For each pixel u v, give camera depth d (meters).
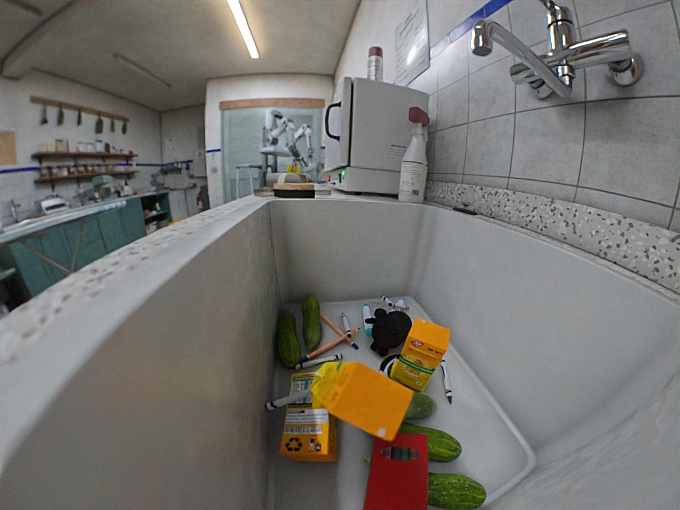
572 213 0.175
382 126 0.488
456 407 0.191
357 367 0.116
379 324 0.296
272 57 1.830
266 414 0.174
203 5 0.775
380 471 0.110
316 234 0.381
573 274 0.118
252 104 2.387
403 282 0.449
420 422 0.181
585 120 0.125
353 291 0.437
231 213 0.209
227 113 2.386
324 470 0.133
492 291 0.232
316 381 0.175
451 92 0.417
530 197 0.252
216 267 0.120
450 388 0.216
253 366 0.168
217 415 0.083
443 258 0.352
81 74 0.832
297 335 0.338
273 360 0.259
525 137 0.246
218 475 0.059
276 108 2.481
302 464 0.139
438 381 0.237
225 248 0.138
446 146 0.493
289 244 0.380
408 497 0.084
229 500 0.055
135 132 2.303
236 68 1.974
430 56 0.452
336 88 2.089
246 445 0.105
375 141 0.503
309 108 2.546
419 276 0.433
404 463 0.113
